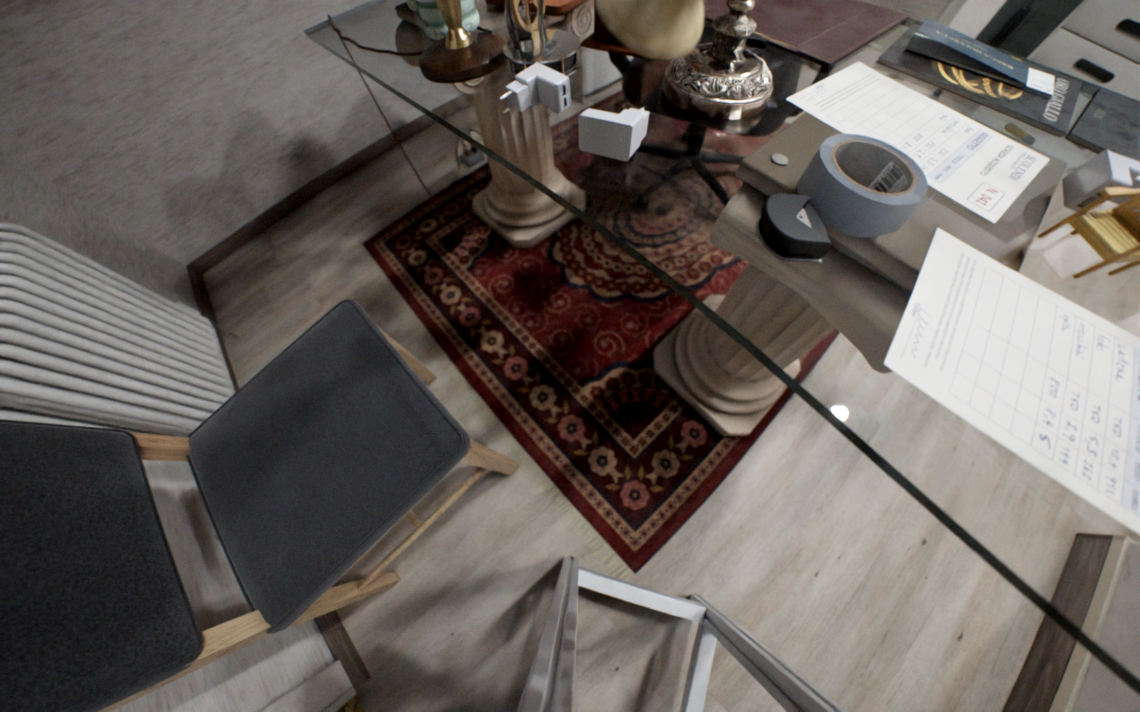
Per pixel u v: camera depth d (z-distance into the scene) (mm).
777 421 962
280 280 1352
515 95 391
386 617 824
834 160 285
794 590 778
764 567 809
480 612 820
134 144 998
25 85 762
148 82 928
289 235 1467
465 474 973
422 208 1436
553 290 1199
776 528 844
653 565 838
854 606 747
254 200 1391
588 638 779
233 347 1228
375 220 1444
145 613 324
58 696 234
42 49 746
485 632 799
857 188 269
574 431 997
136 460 448
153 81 934
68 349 550
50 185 900
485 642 789
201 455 545
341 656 740
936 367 241
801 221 278
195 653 337
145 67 902
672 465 935
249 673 555
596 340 1109
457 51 463
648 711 702
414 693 747
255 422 561
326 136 1424
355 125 1476
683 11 170
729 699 696
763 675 426
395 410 553
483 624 807
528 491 943
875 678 679
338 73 1282
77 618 277
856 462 890
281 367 603
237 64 1050
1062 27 1091
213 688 491
